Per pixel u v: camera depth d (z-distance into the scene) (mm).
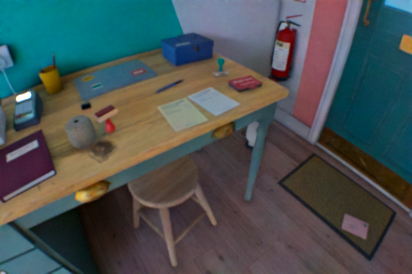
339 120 1403
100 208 1221
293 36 1354
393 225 1088
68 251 704
